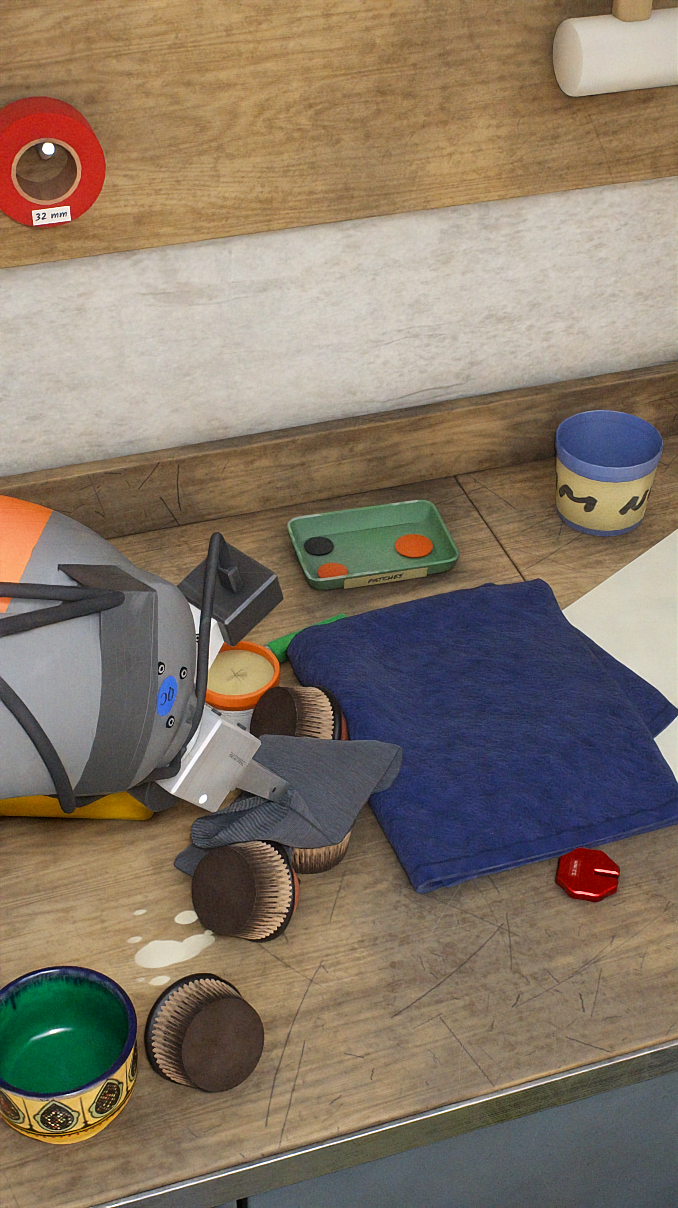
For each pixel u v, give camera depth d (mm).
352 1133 917
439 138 1225
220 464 1342
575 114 1249
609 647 1247
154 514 1352
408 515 1371
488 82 1209
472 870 1047
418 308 1337
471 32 1180
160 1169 893
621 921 1035
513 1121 995
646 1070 973
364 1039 963
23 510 717
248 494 1370
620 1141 1055
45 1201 877
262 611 870
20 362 1250
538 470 1439
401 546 1338
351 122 1194
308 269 1281
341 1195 984
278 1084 937
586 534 1364
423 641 1199
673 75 1181
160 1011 917
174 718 718
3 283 1205
